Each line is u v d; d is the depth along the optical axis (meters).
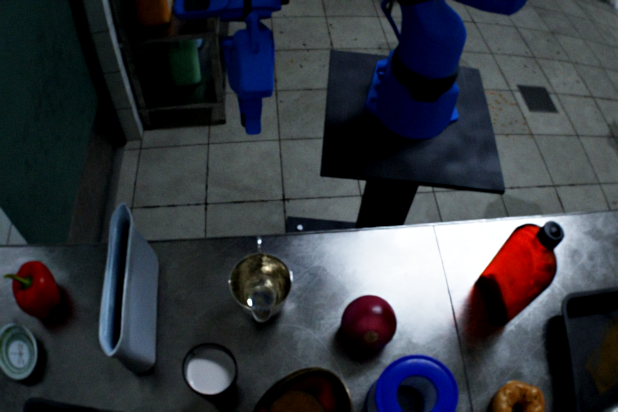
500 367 0.633
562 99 2.264
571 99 2.274
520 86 2.284
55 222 1.269
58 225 1.290
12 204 0.993
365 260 0.725
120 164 1.900
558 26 2.696
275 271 0.674
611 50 2.652
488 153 0.865
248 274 0.675
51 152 1.252
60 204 1.314
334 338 0.655
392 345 0.652
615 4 3.151
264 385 0.614
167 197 1.819
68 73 1.364
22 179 1.055
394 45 2.394
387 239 0.746
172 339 0.642
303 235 0.745
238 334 0.652
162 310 0.665
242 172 1.898
